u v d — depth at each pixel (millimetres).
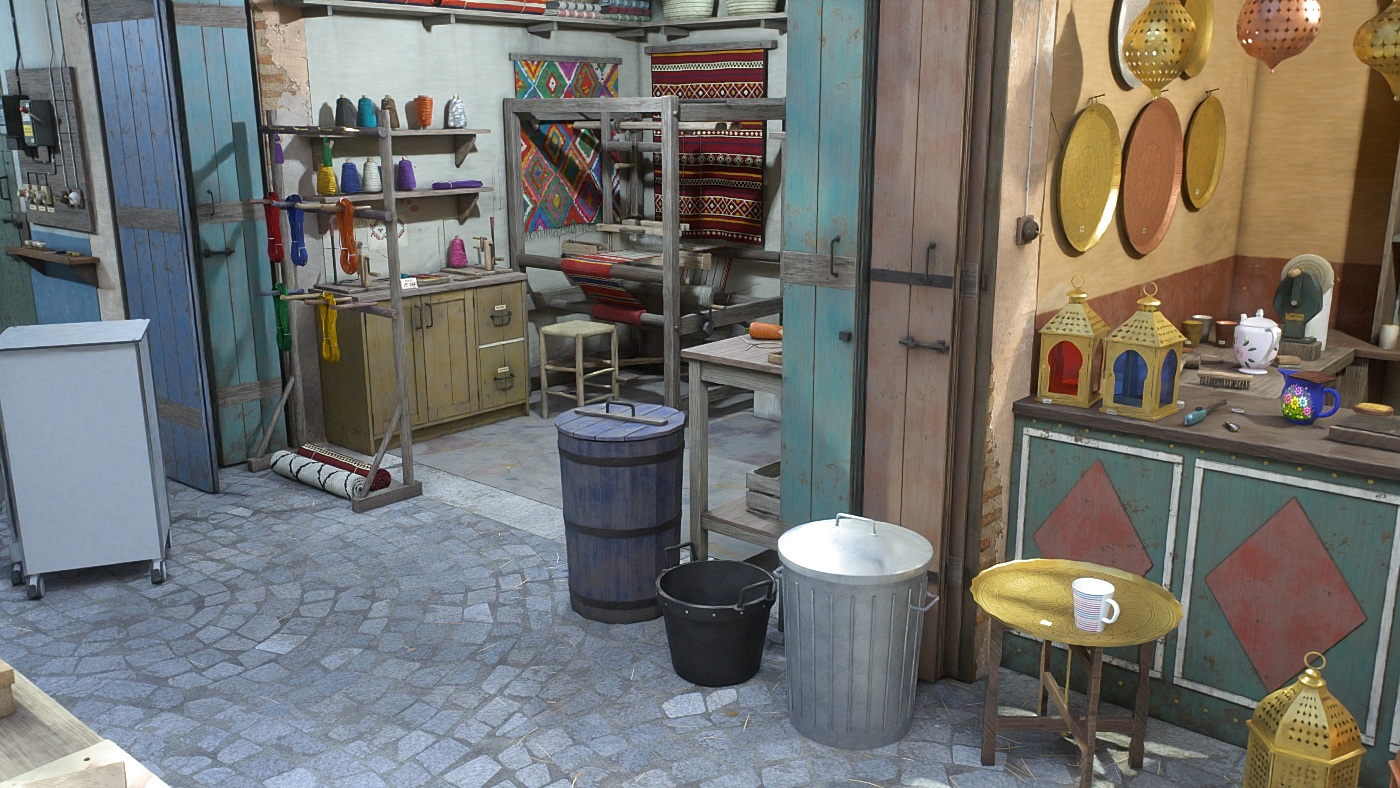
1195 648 3069
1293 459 2802
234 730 3144
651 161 7180
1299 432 2945
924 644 3337
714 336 6943
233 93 5163
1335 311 4375
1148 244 3824
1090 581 2735
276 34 5341
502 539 4510
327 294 4911
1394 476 2668
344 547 4446
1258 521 2902
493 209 6430
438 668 3481
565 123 6708
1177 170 3901
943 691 3328
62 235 5485
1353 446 2824
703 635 3287
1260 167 4451
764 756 3000
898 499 3301
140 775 1530
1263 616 2934
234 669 3482
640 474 3638
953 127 2976
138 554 4082
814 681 3012
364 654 3572
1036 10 3013
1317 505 2806
